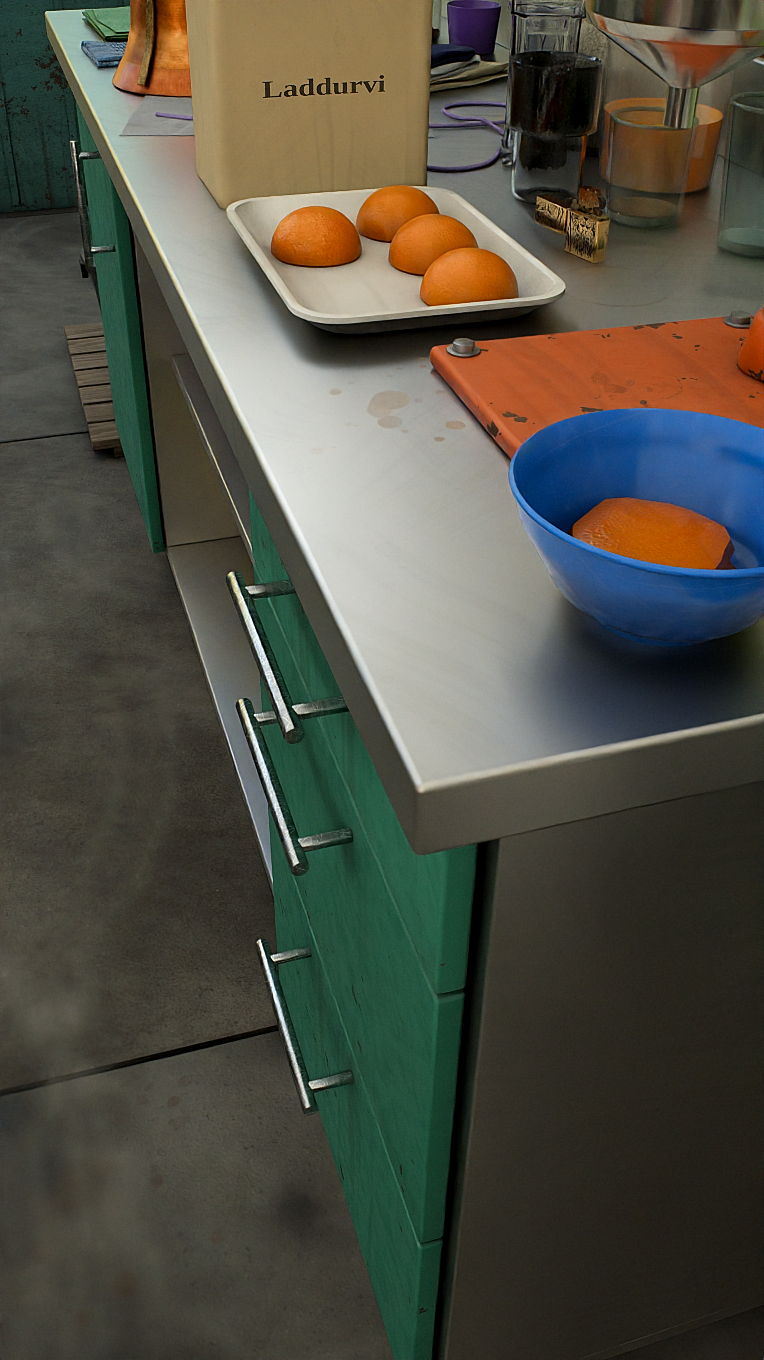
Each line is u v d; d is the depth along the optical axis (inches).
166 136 49.57
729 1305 38.97
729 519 23.16
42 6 134.42
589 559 19.38
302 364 31.06
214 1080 51.16
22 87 138.75
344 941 33.65
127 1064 52.15
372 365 31.08
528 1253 32.00
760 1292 39.12
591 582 19.82
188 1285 44.16
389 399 29.46
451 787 18.68
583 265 37.52
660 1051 27.69
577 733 19.56
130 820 63.50
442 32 69.92
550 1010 25.30
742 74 46.08
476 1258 31.24
